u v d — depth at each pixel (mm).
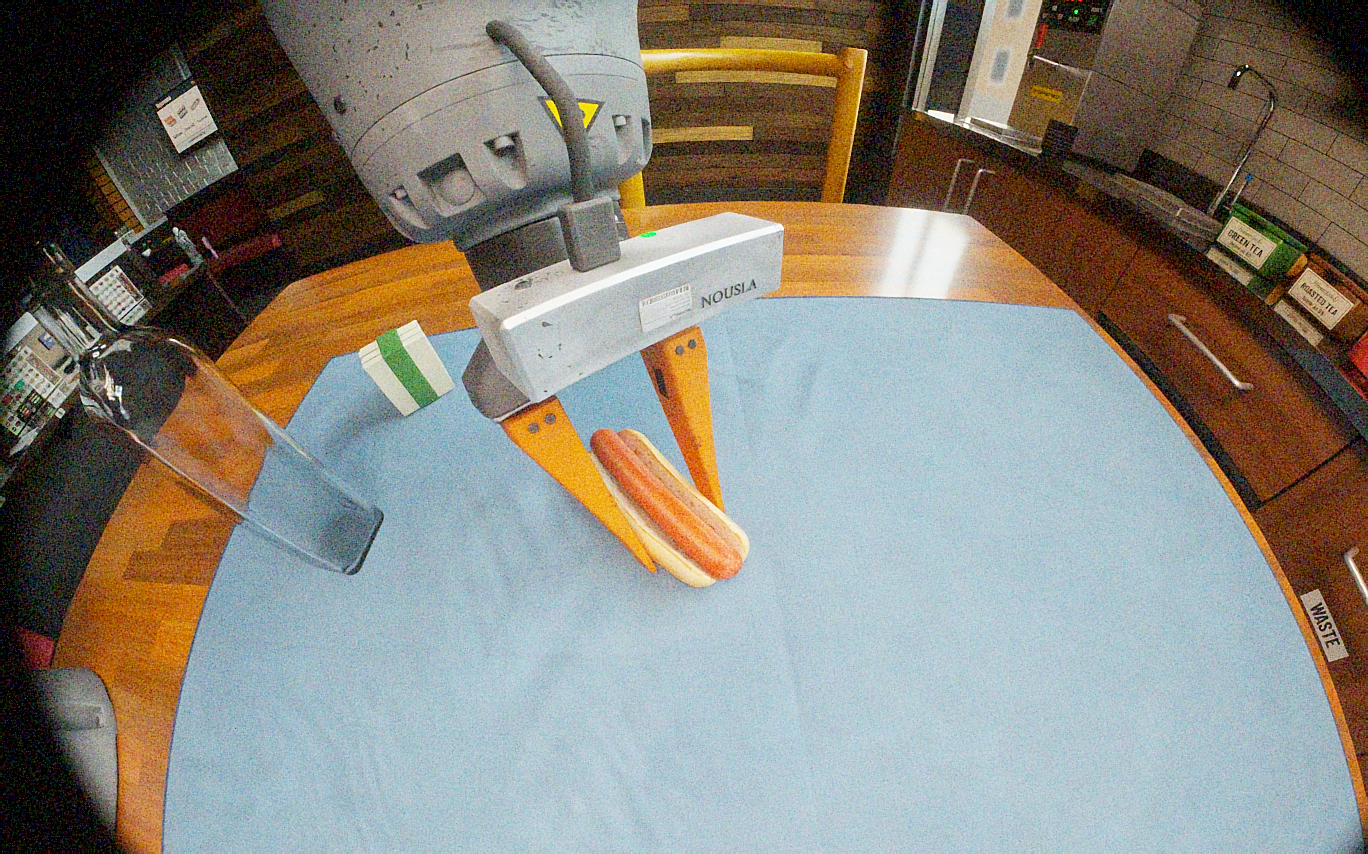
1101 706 188
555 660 209
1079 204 560
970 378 356
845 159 1187
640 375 344
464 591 229
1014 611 229
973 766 176
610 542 254
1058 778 166
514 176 90
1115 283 542
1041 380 362
